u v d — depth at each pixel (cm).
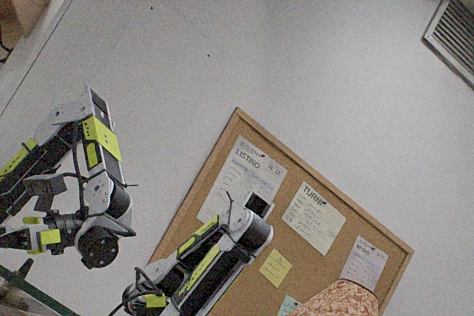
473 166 452.5
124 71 373.3
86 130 229.3
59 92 362.2
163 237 382.6
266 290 404.9
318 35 411.3
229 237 240.9
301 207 410.3
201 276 241.0
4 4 387.9
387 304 432.3
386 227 432.0
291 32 405.4
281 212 406.3
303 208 410.8
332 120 416.6
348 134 420.6
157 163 381.3
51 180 212.2
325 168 416.2
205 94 389.1
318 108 413.1
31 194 221.1
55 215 217.8
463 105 448.0
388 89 428.8
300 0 406.5
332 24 414.2
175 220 384.1
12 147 355.3
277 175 404.4
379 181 429.1
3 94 352.9
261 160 400.6
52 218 217.6
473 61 448.0
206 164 388.9
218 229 247.5
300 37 407.4
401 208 435.2
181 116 384.9
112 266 375.0
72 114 234.1
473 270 455.6
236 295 398.7
